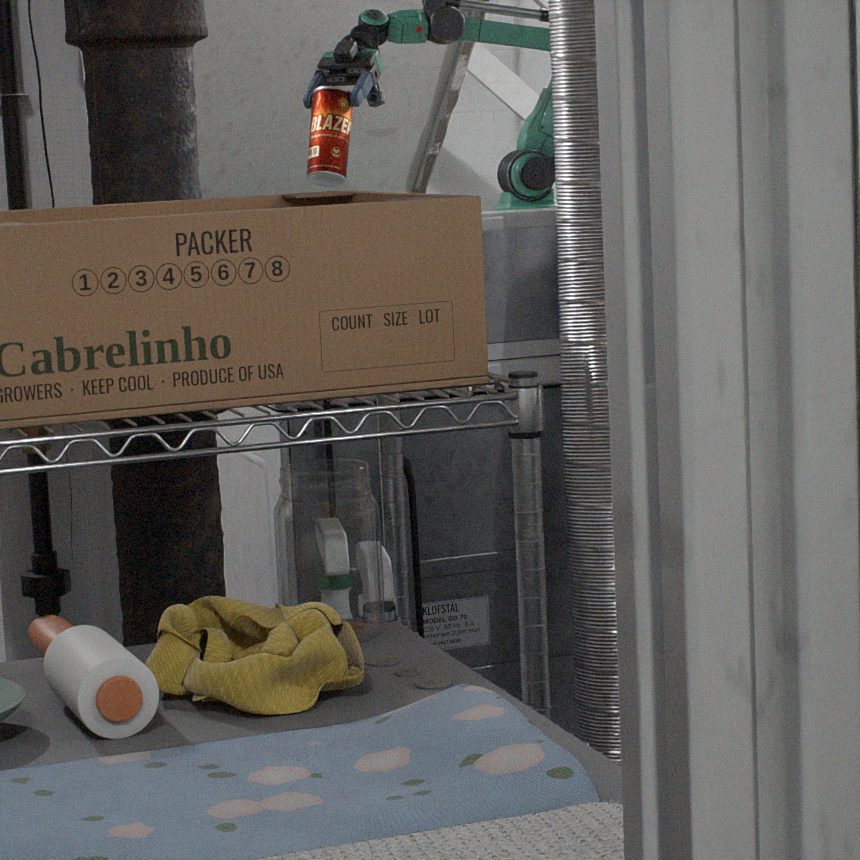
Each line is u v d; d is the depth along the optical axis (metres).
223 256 1.770
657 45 0.205
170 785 1.197
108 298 1.739
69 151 2.323
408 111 5.701
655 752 0.224
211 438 2.254
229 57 5.344
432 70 5.587
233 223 1.769
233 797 1.170
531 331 2.547
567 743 1.263
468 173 7.160
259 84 5.457
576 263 2.433
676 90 0.203
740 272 0.207
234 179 5.749
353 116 5.660
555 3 2.406
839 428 0.212
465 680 1.416
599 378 2.422
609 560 2.431
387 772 1.199
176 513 2.229
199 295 1.766
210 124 5.537
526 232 2.529
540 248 2.538
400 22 2.899
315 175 2.752
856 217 0.211
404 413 2.508
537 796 1.116
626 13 0.213
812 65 0.207
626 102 0.215
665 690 0.224
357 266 1.813
